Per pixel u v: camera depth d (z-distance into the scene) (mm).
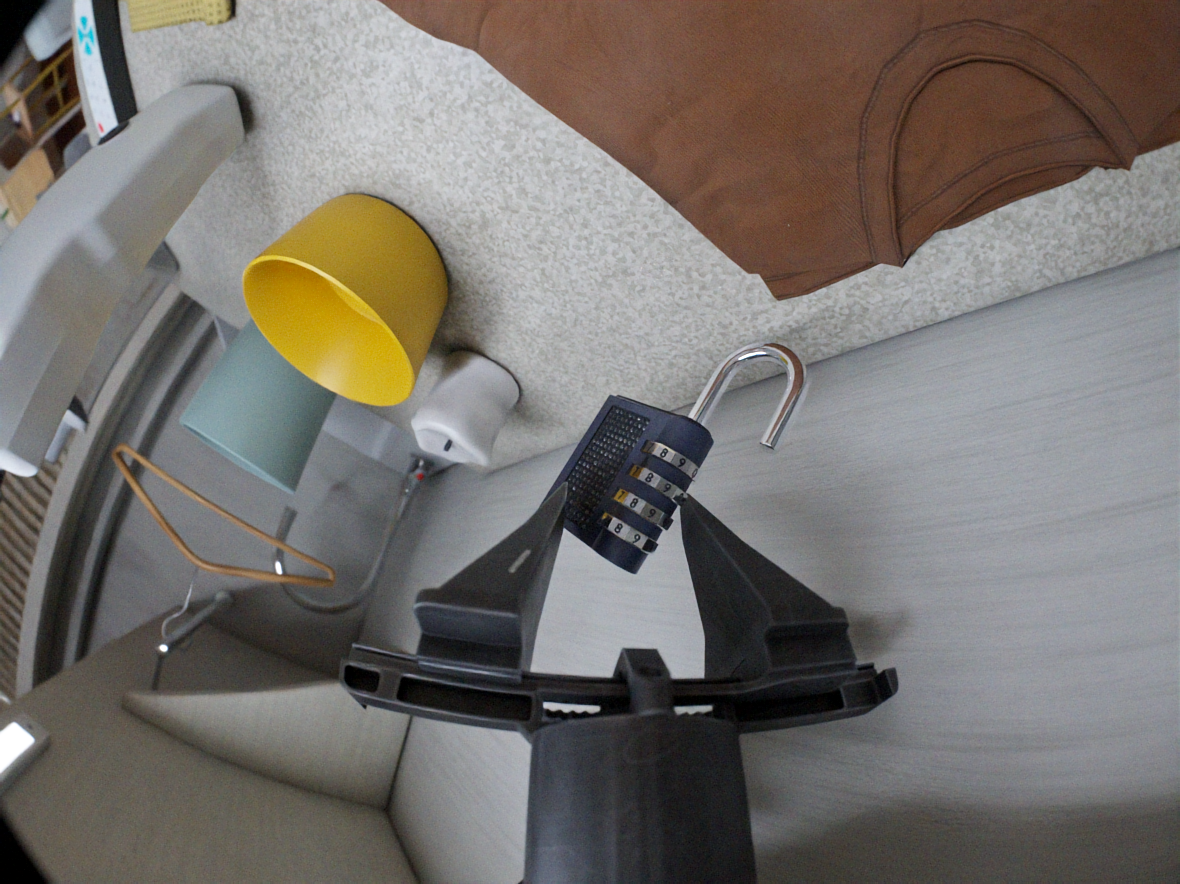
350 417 933
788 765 144
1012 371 144
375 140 172
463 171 186
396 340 211
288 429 333
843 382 225
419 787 349
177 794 165
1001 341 153
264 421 309
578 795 74
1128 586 73
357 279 184
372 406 515
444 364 337
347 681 100
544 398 374
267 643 726
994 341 157
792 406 153
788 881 109
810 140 118
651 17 93
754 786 148
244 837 180
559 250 223
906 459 175
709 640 146
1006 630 107
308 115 156
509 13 96
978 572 127
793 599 115
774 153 126
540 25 100
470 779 296
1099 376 106
